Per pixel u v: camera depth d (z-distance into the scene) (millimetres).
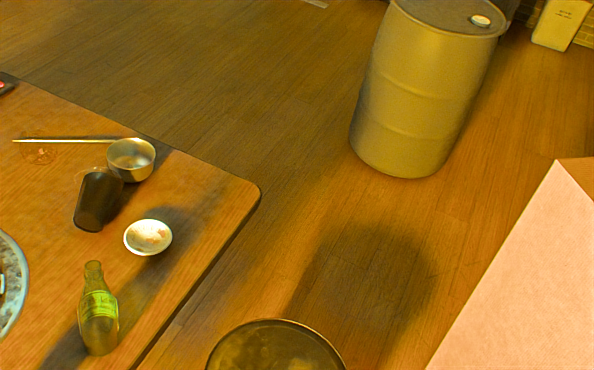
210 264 1120
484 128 2958
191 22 3305
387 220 2328
